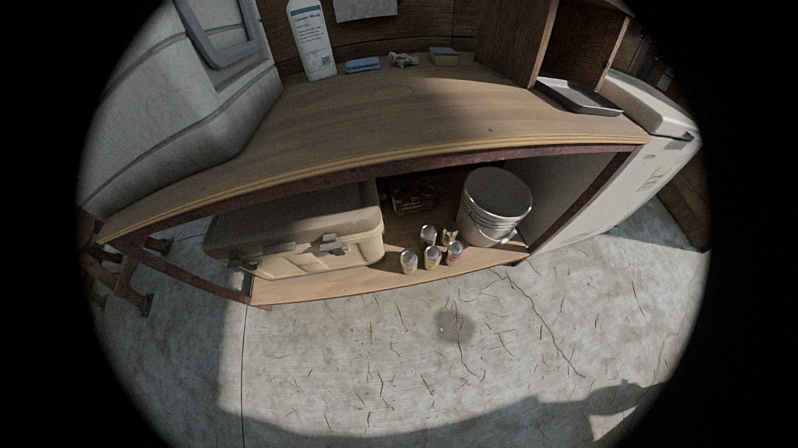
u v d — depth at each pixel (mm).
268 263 624
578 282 798
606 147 260
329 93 351
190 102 154
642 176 409
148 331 748
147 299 856
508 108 264
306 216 505
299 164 213
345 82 386
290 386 660
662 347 471
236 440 485
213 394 600
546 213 710
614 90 306
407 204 857
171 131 169
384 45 526
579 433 408
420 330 782
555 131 224
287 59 499
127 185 197
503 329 741
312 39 342
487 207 906
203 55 152
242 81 236
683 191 756
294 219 503
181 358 684
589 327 664
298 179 226
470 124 235
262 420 561
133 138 147
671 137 271
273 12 367
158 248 1054
